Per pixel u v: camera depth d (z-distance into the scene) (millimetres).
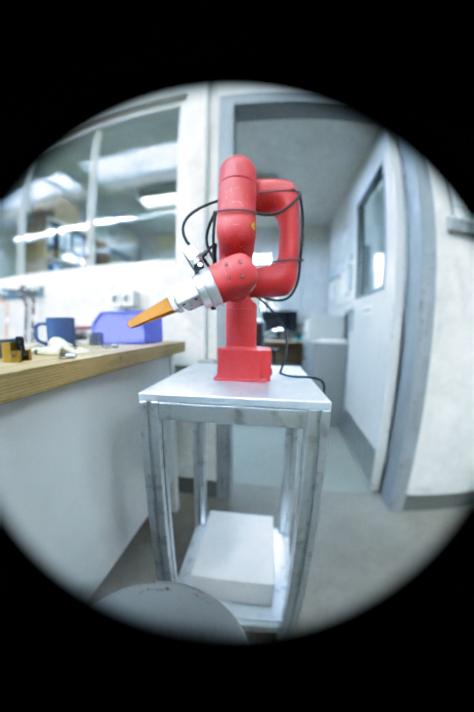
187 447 1291
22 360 471
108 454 669
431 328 994
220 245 504
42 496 445
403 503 1125
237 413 459
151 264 1224
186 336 1202
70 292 1283
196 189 1089
